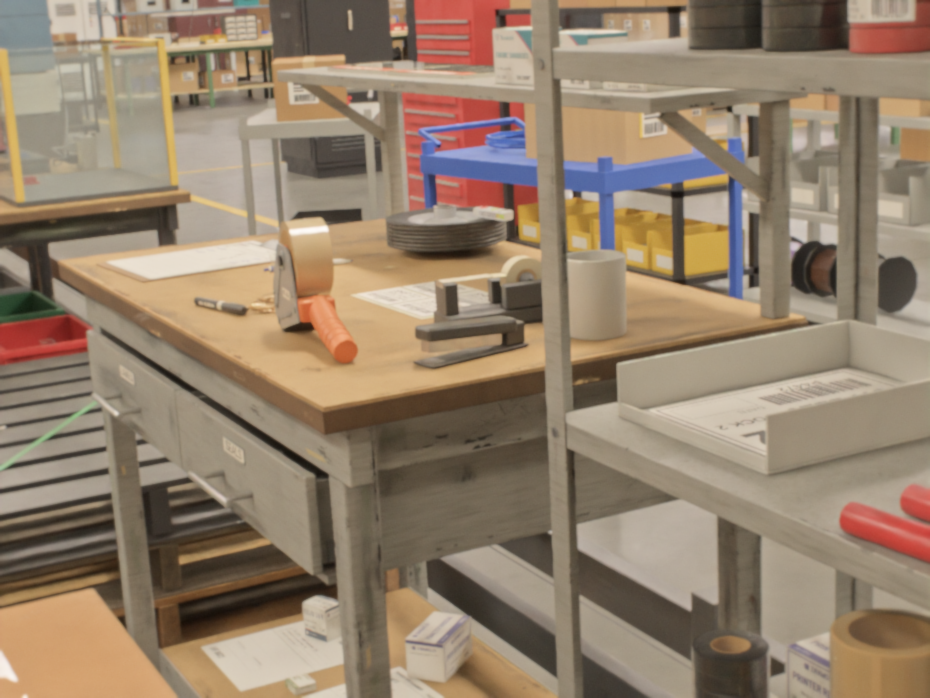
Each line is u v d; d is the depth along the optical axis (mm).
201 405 2119
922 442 1529
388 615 2921
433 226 2473
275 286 2028
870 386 1714
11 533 3060
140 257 2658
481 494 1898
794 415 1456
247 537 3316
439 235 2475
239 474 1998
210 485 1988
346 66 2708
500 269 2396
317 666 2715
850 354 1809
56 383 3775
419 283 2319
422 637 2637
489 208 2523
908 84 1135
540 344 1893
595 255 1947
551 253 1629
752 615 2079
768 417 1441
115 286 2424
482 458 1888
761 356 1750
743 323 1948
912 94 1133
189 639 3064
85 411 3498
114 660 1527
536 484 1934
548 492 1945
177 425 2225
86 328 4585
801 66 1236
